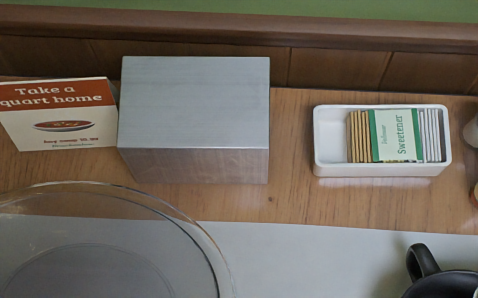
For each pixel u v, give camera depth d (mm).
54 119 876
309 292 890
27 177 932
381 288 891
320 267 898
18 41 925
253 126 789
